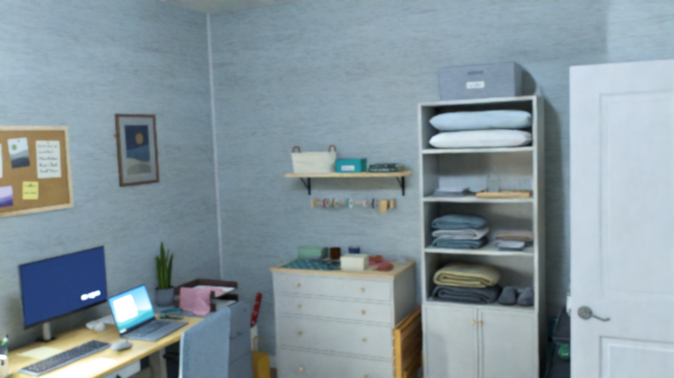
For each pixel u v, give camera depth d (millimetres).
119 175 3848
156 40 4168
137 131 3993
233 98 4693
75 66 3544
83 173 3599
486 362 3631
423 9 4023
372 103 4230
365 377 3898
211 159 4737
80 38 3576
